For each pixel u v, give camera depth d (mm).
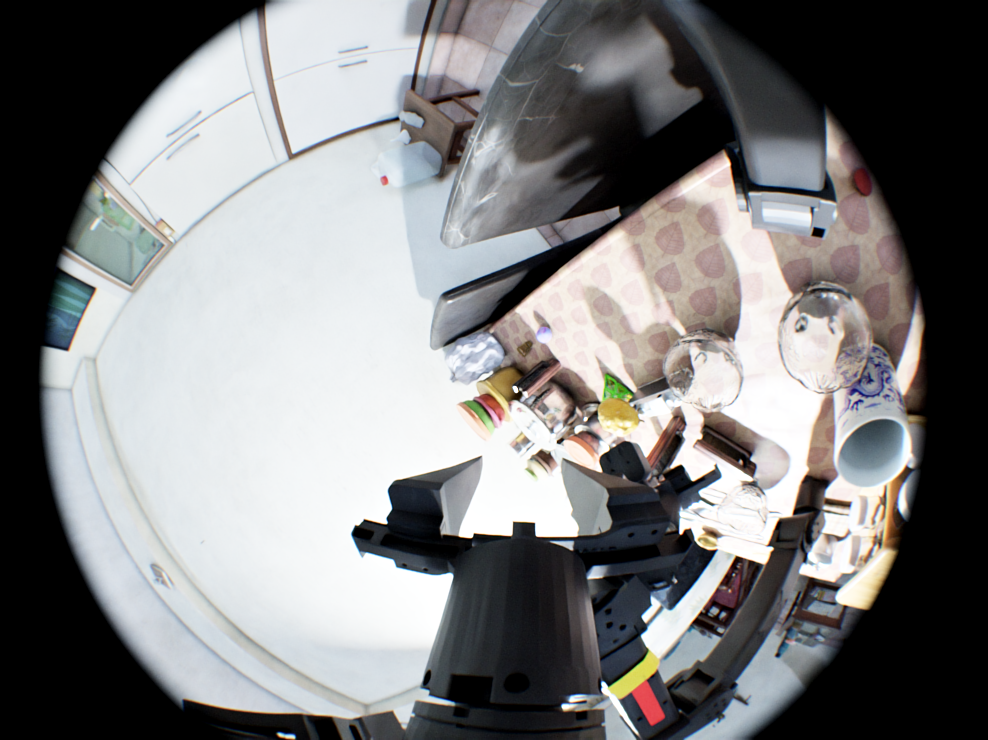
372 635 732
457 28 370
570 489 150
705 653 1116
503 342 791
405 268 910
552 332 562
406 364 893
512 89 100
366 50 349
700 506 445
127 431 388
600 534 90
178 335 563
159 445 491
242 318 690
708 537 430
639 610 123
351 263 843
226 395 656
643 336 364
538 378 594
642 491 96
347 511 783
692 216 185
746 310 194
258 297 715
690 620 568
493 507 956
